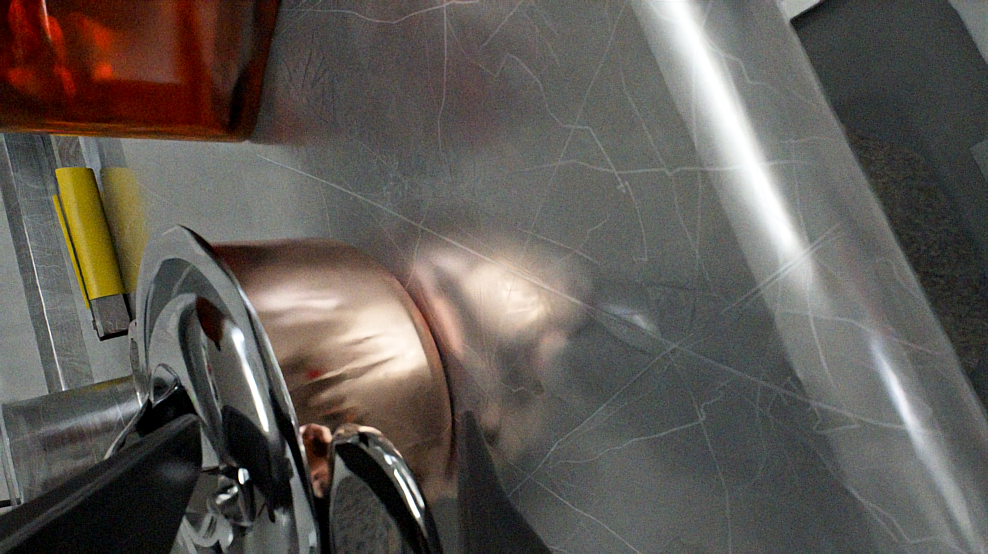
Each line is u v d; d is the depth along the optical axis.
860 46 0.281
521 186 0.104
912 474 0.068
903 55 0.288
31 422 0.223
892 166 0.404
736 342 0.079
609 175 0.090
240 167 0.200
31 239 0.556
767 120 0.075
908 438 0.069
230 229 0.216
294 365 0.091
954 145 0.296
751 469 0.080
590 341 0.098
